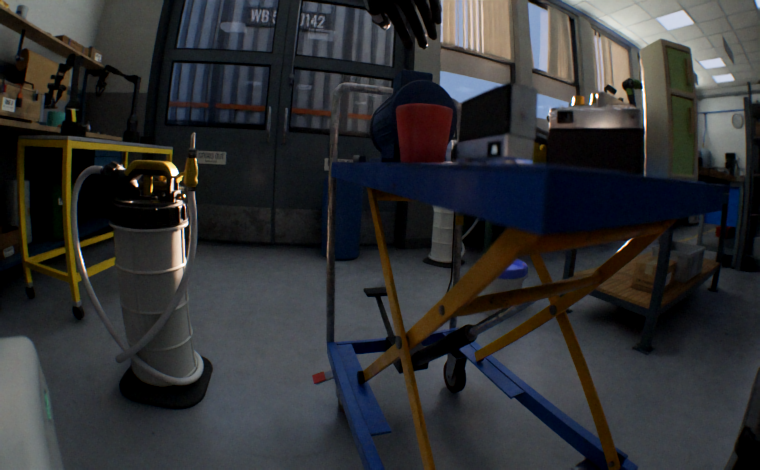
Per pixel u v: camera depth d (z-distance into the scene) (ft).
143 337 2.356
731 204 6.482
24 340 0.508
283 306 5.518
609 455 1.274
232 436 2.276
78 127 3.592
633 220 0.698
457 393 3.315
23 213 3.062
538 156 1.628
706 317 3.874
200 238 9.074
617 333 4.261
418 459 2.285
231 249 8.728
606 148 1.015
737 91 14.271
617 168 0.980
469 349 3.166
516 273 5.418
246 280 6.533
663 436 1.786
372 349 3.310
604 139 1.021
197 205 9.030
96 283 4.556
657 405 2.282
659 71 1.202
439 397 3.252
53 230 4.452
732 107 15.242
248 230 9.545
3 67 3.311
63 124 3.626
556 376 3.426
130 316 2.427
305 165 10.058
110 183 2.589
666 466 1.402
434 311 1.420
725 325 3.324
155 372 2.400
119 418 1.922
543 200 0.584
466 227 11.386
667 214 0.781
